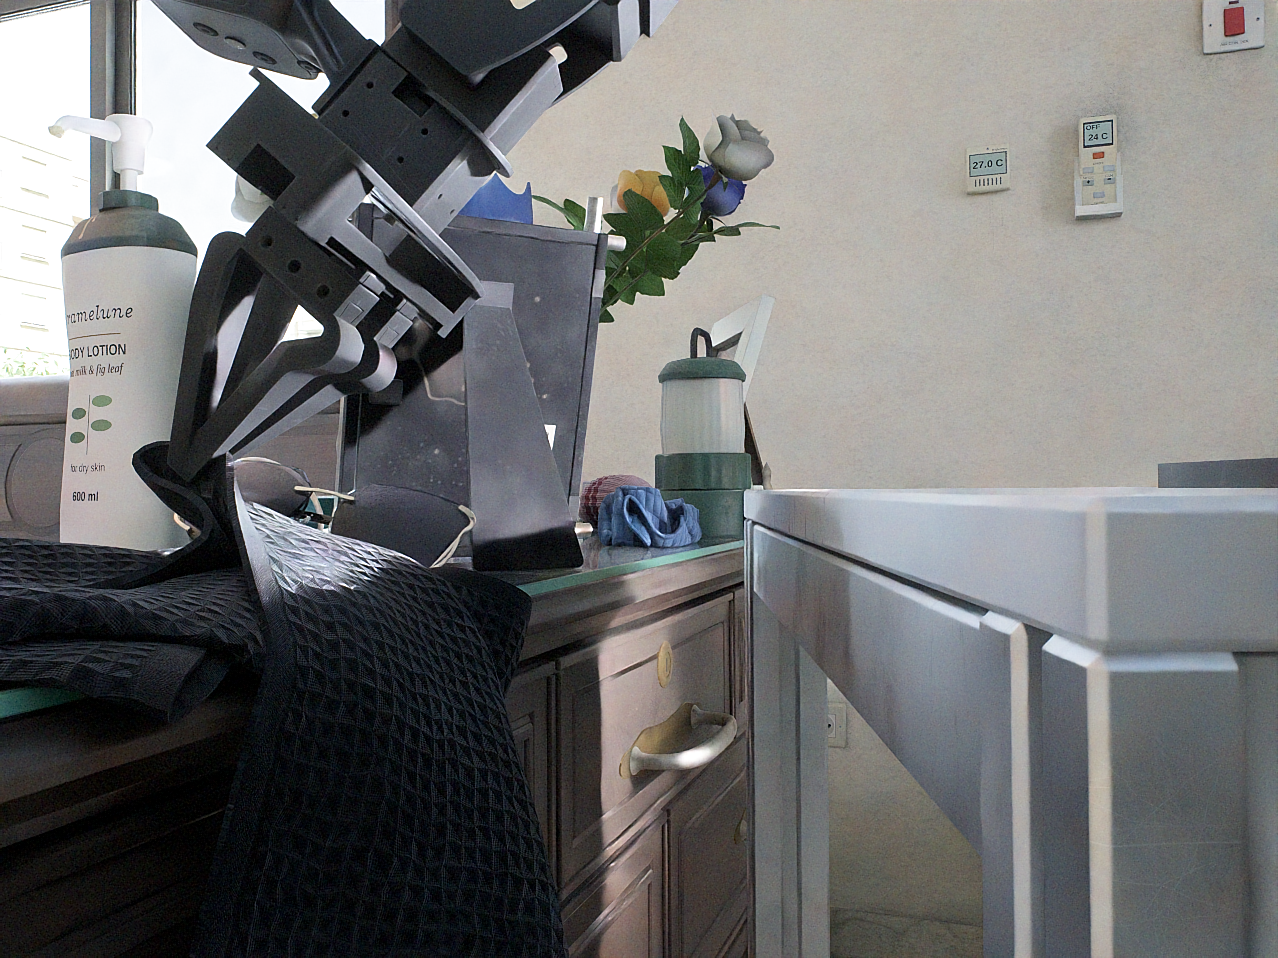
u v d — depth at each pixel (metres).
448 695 0.335
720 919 0.810
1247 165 1.642
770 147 1.898
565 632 0.519
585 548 0.854
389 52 0.332
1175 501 0.107
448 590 0.372
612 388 1.994
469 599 0.387
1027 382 1.746
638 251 1.068
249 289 0.334
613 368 1.994
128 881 0.270
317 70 0.360
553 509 0.546
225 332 0.330
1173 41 1.679
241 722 0.283
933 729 0.177
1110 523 0.106
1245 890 0.106
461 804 0.318
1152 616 0.106
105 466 0.606
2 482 2.286
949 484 1.786
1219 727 0.105
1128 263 1.697
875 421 1.829
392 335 0.365
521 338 0.599
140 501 0.602
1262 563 0.105
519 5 2.071
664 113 1.967
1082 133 1.698
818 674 0.543
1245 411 1.638
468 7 0.319
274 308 0.355
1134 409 1.691
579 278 0.607
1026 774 0.129
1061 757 0.114
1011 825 0.131
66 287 0.629
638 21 0.354
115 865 0.266
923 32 1.810
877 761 1.820
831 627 0.287
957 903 1.772
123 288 0.605
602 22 0.340
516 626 0.396
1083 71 1.723
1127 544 0.106
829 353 1.857
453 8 0.319
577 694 0.556
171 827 0.281
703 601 0.790
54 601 0.237
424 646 0.338
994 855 0.138
